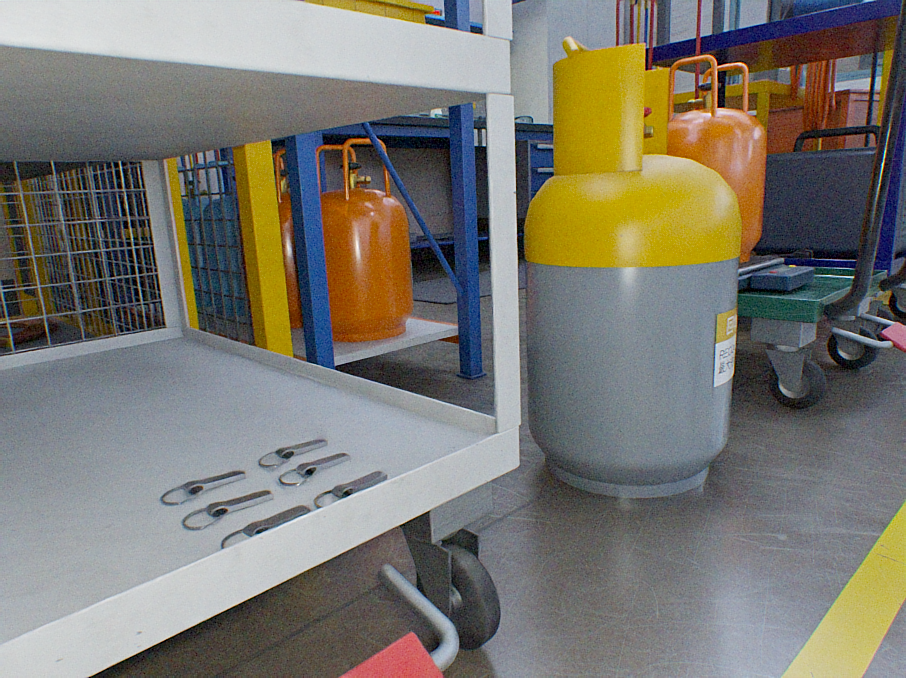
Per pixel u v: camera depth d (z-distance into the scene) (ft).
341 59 1.359
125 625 1.203
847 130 5.972
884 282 4.529
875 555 2.439
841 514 2.747
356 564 2.542
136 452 2.047
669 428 2.807
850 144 9.406
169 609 1.258
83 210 6.064
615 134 2.694
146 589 1.221
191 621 1.294
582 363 2.839
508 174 1.763
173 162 3.814
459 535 2.077
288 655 2.052
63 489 1.801
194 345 3.557
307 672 1.975
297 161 3.718
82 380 2.938
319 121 2.122
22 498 1.756
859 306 4.579
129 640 1.212
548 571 2.437
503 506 2.953
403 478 1.644
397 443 2.021
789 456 3.340
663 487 2.966
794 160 6.006
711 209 2.662
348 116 2.026
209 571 1.306
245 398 2.556
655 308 2.683
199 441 2.117
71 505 1.701
